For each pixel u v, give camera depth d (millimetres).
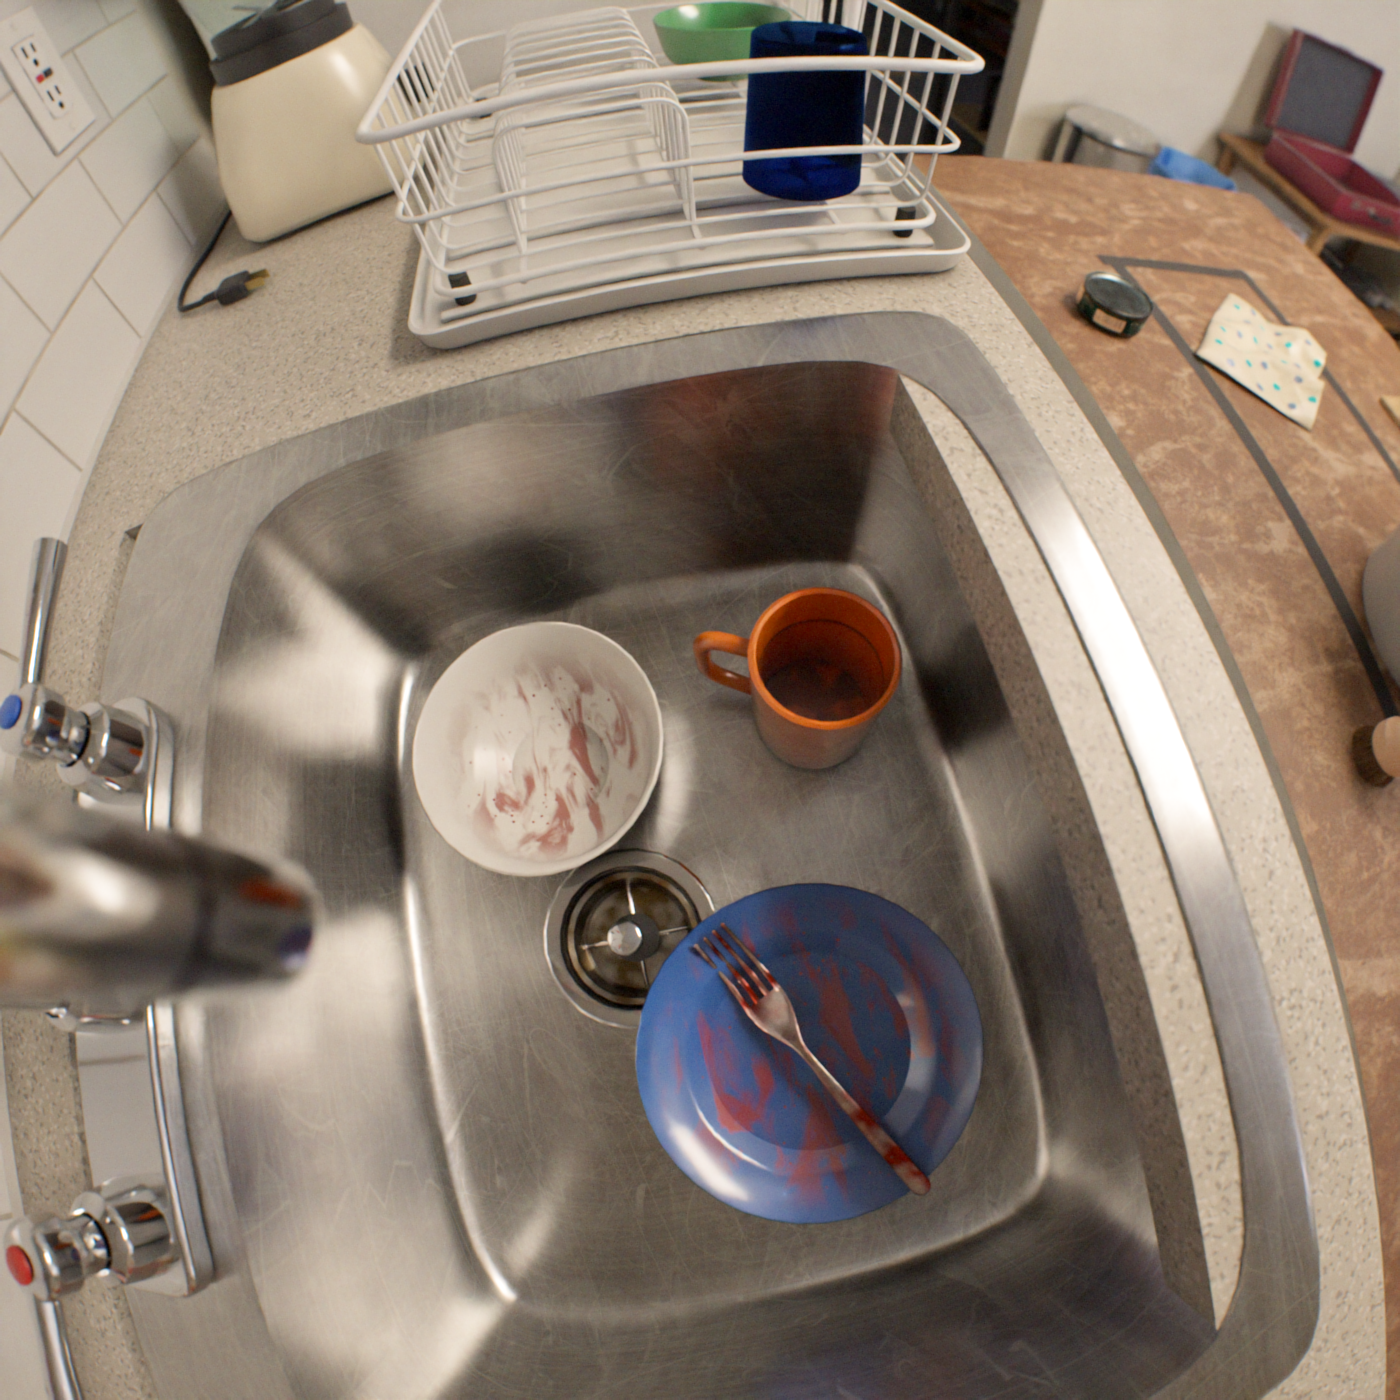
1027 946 338
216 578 266
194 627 255
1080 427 294
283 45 278
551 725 417
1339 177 1348
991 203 695
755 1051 342
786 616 362
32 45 169
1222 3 997
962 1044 326
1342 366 603
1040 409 299
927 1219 301
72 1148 163
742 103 449
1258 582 470
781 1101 330
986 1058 338
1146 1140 198
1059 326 591
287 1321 153
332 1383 151
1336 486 518
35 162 216
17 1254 88
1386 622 428
